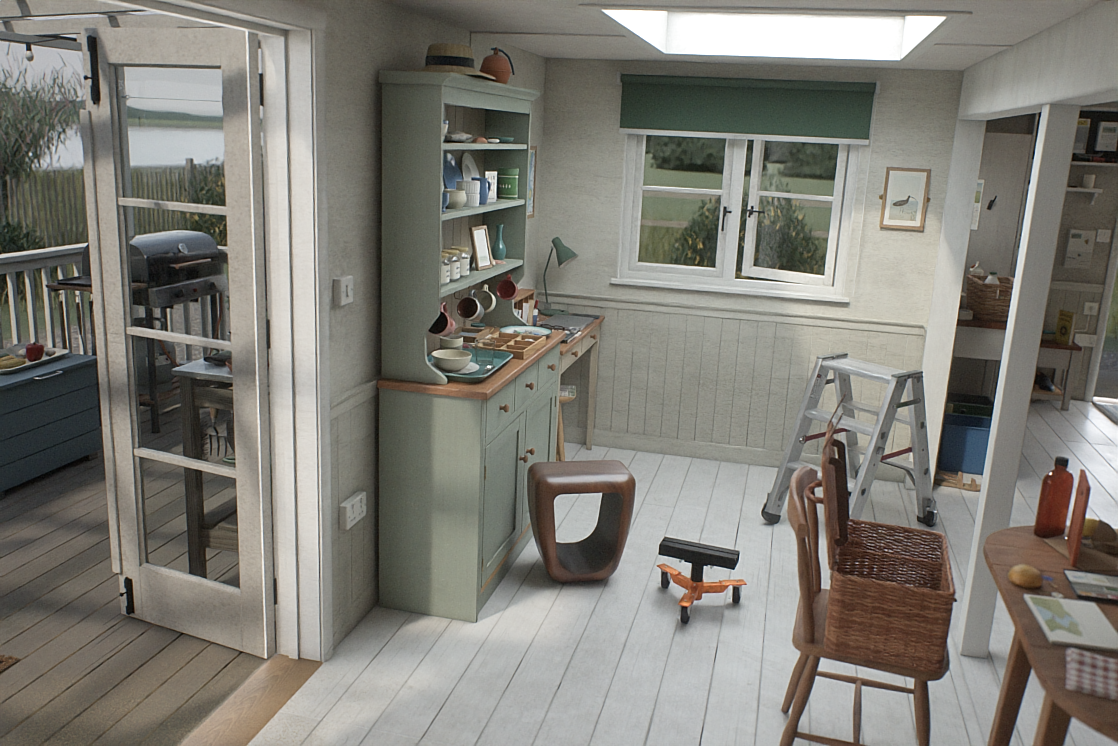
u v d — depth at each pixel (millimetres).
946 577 2536
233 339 2913
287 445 2974
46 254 5301
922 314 4921
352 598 3342
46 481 4562
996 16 2788
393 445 3361
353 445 3221
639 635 3415
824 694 3104
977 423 5469
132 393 3149
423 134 3106
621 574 3886
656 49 4233
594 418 5454
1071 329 6656
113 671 3036
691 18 4334
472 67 3279
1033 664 1912
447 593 3444
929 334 4830
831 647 2487
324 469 2998
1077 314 6957
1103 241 6794
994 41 3395
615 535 3755
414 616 3470
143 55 2831
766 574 3951
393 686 3030
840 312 5015
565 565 3752
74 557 3799
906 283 4906
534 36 4011
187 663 3113
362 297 3192
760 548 4202
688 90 4931
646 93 4980
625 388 5371
